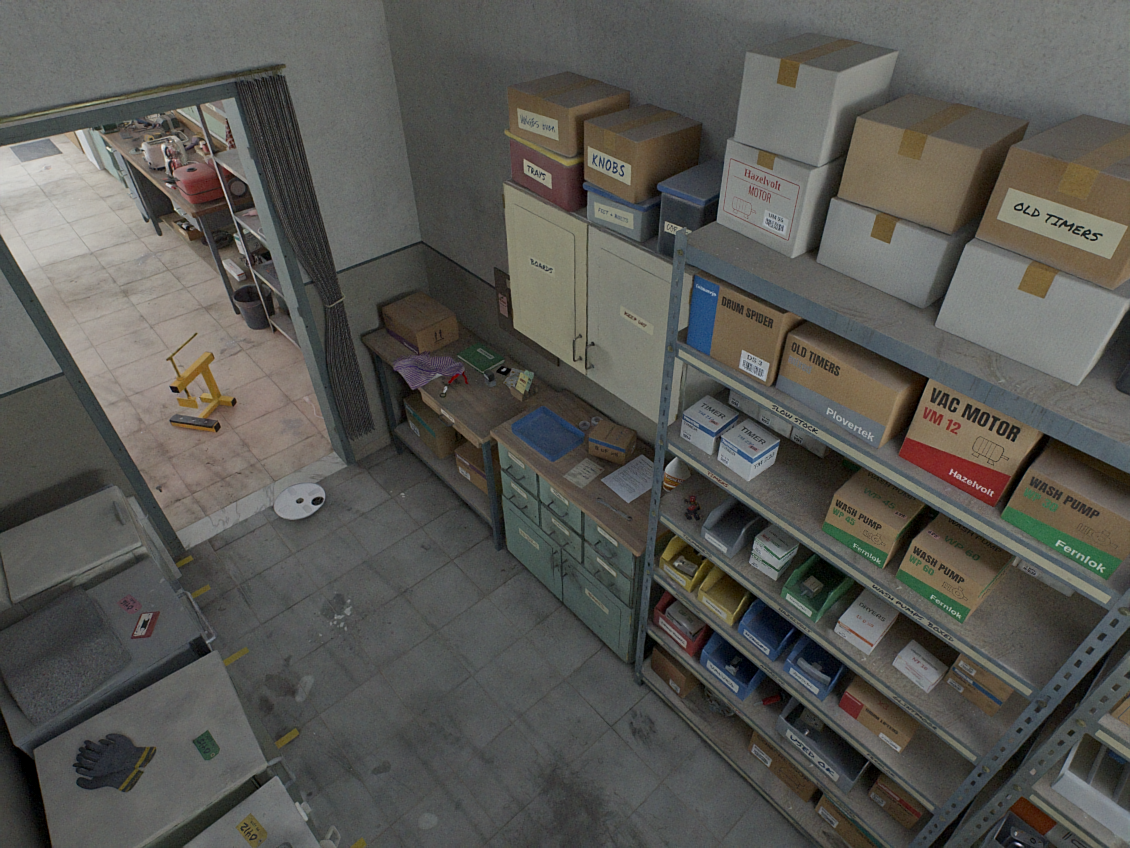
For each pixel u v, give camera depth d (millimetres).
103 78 2559
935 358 1393
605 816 2783
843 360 1603
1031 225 1273
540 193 2377
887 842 2270
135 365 5036
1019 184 1262
